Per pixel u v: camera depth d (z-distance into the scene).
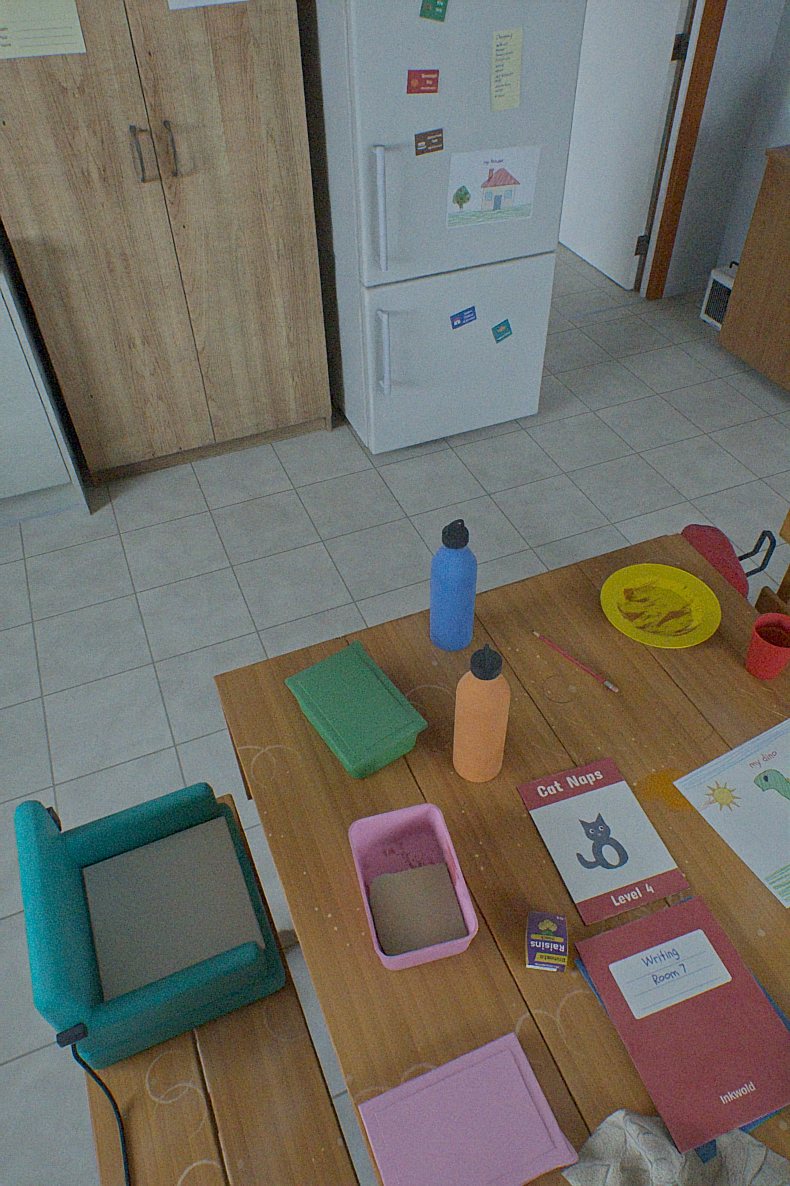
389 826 1.095
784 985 0.975
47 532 2.747
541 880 1.073
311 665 1.340
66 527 2.764
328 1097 1.163
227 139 2.326
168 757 2.105
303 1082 1.177
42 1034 1.643
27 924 1.079
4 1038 1.639
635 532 2.696
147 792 2.033
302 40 2.410
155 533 2.734
